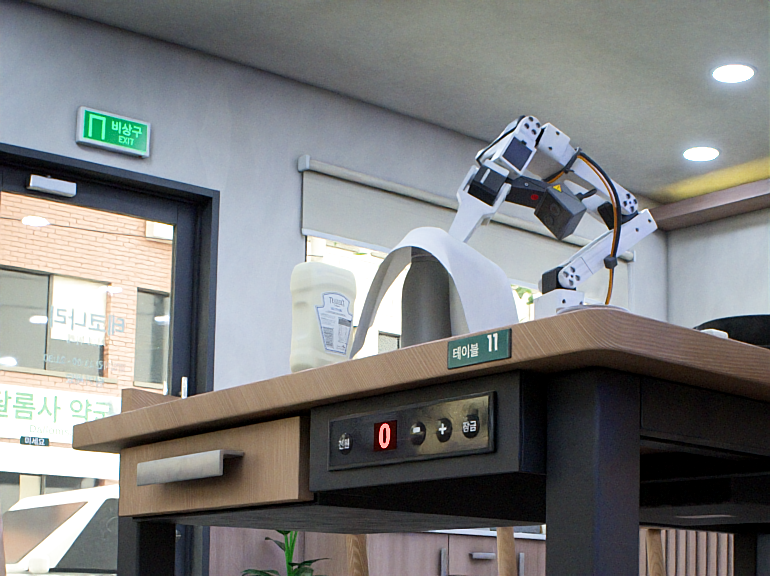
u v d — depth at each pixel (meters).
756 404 1.005
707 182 6.488
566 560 0.900
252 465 1.172
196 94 5.003
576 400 0.896
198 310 5.101
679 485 1.403
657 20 4.626
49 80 4.595
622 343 0.832
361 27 4.783
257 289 5.190
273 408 1.115
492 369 0.912
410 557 5.132
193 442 1.256
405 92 5.434
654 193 6.711
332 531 1.525
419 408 0.983
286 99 5.283
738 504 1.360
